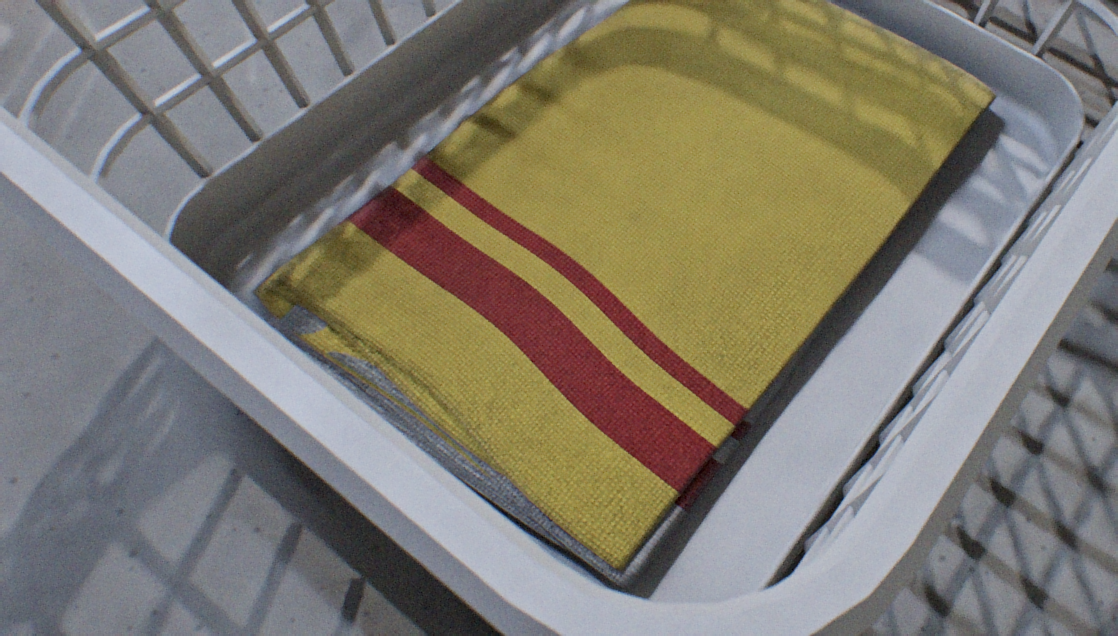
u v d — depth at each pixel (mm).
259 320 218
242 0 425
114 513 399
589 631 182
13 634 371
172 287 214
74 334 441
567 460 404
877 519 198
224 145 506
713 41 550
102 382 430
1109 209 248
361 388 426
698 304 452
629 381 428
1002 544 423
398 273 451
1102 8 501
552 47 558
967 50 558
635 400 423
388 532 195
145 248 219
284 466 416
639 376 430
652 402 423
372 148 508
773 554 408
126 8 553
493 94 535
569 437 410
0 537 390
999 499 434
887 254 498
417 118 521
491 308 444
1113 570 420
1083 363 476
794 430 440
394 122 519
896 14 572
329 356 430
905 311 480
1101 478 444
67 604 379
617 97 522
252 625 380
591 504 396
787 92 529
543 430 411
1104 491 440
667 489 403
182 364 437
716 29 556
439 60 533
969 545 421
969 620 404
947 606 406
